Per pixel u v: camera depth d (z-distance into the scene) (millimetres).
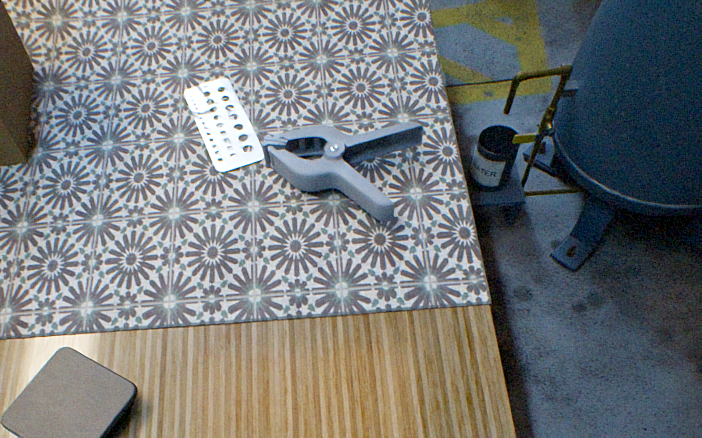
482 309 566
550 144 1610
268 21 760
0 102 646
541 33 1777
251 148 672
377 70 707
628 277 1425
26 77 729
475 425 521
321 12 758
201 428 541
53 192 671
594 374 1332
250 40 748
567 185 1550
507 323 1401
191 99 711
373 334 565
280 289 593
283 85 710
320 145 646
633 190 1213
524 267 1459
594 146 1209
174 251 622
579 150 1248
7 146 671
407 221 613
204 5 782
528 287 1436
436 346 554
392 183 635
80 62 757
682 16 1006
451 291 575
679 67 1034
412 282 583
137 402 557
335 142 616
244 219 632
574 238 1458
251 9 771
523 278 1447
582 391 1318
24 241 645
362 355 557
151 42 762
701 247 1427
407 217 615
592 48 1162
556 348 1365
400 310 572
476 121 1666
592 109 1178
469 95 1708
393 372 547
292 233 619
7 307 612
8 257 638
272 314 582
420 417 528
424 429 523
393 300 577
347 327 570
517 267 1461
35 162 693
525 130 1638
